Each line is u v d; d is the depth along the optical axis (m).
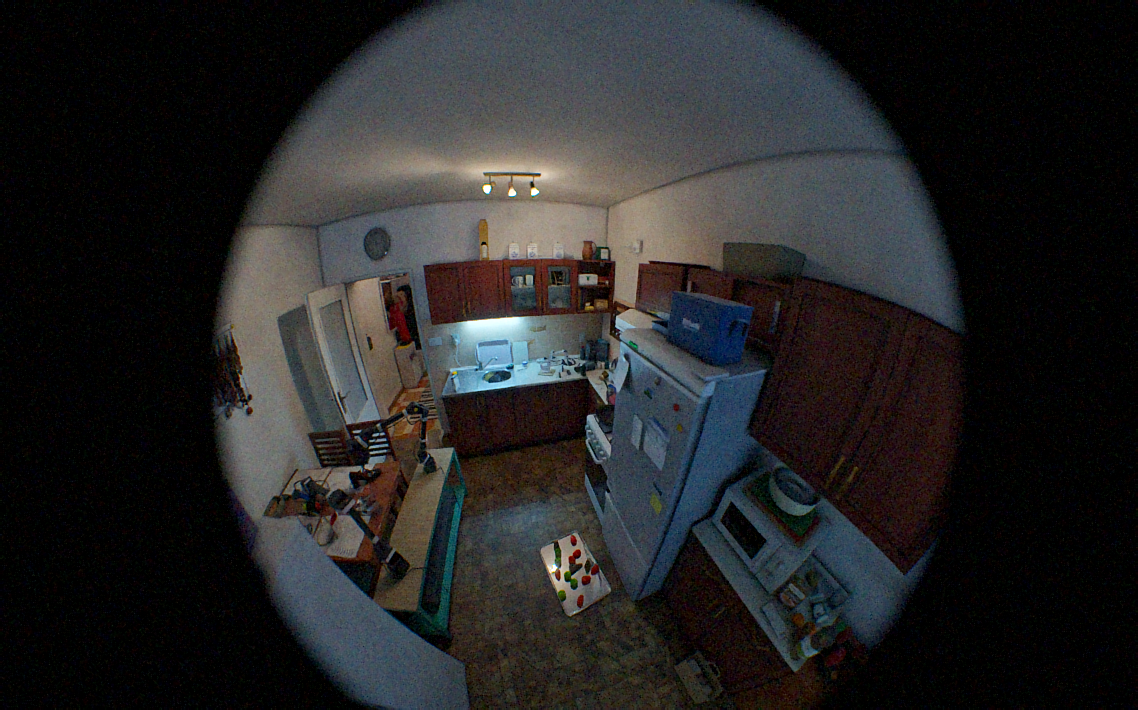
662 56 0.422
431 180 1.387
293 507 0.932
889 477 0.394
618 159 1.262
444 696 0.614
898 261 0.451
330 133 0.450
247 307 0.761
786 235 0.897
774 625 0.621
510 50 0.403
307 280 1.498
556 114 0.790
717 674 0.860
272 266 0.988
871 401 0.462
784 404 0.767
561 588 1.541
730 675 0.770
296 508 0.938
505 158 1.224
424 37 0.261
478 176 1.481
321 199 0.999
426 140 0.830
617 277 2.638
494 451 2.765
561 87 0.608
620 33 0.354
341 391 1.687
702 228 1.400
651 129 0.873
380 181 1.139
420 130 0.728
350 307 2.015
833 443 0.587
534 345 2.981
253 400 0.842
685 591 1.201
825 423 0.616
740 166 1.025
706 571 0.985
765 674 0.576
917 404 0.325
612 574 1.651
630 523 1.315
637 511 1.219
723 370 0.770
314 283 1.615
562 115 0.799
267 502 0.810
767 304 0.854
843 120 0.361
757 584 0.802
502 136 0.947
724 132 0.767
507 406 2.562
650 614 1.376
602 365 3.013
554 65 0.491
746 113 0.588
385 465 1.490
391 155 0.860
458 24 0.260
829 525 0.742
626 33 0.352
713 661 0.910
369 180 1.060
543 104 0.711
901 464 0.362
